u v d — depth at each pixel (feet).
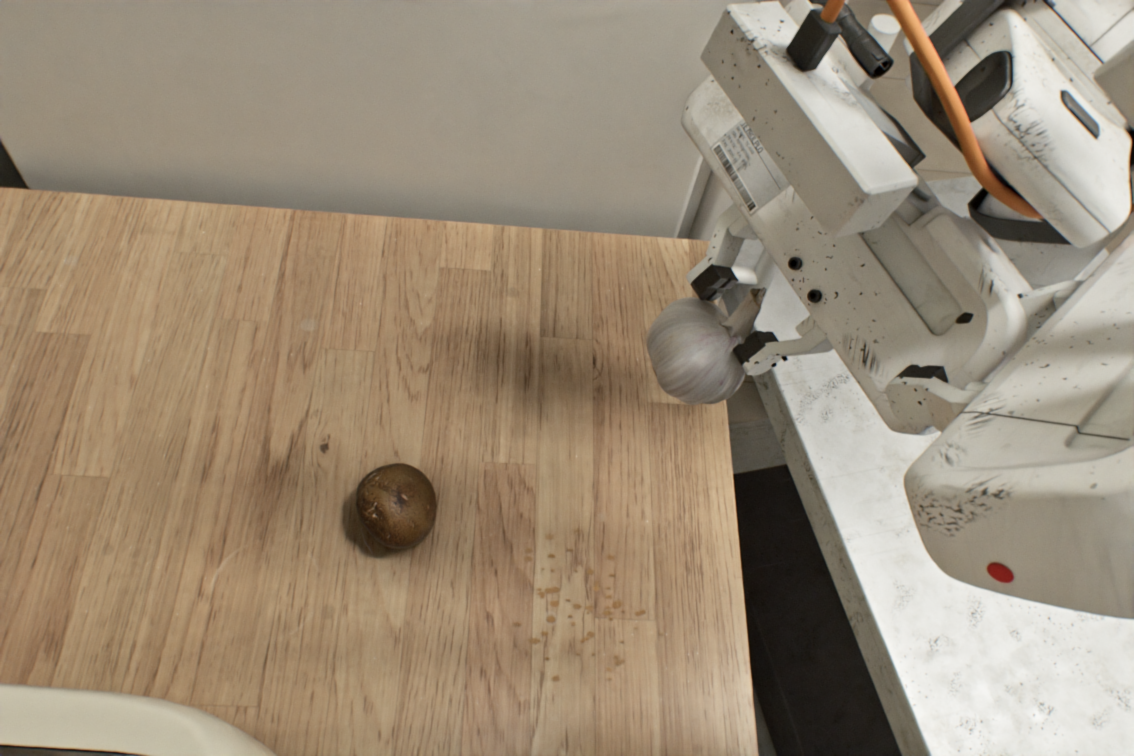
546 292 2.508
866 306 1.329
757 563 4.476
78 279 2.374
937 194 3.613
